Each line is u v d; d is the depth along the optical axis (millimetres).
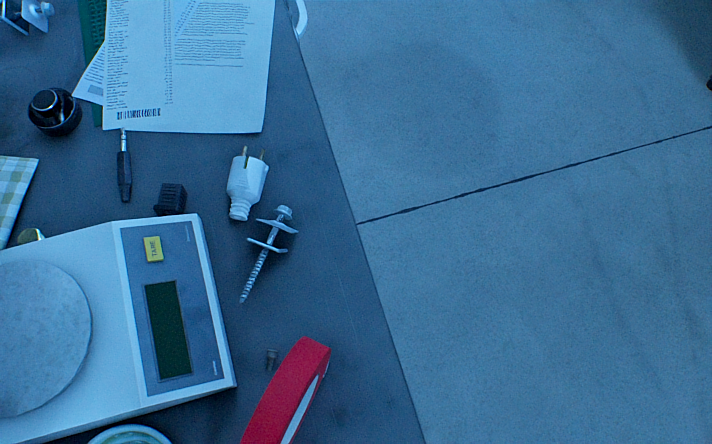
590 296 1472
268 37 655
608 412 1369
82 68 638
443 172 1594
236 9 666
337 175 595
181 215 543
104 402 458
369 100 1675
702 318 1455
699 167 1611
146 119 612
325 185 591
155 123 611
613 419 1364
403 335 1428
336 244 568
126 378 465
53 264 498
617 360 1414
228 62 640
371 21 1777
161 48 644
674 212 1560
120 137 597
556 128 1649
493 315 1450
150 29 653
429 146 1623
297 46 653
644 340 1433
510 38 1761
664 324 1448
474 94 1687
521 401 1376
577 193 1576
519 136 1638
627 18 1798
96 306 486
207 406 511
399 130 1640
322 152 605
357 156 1608
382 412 511
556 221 1545
